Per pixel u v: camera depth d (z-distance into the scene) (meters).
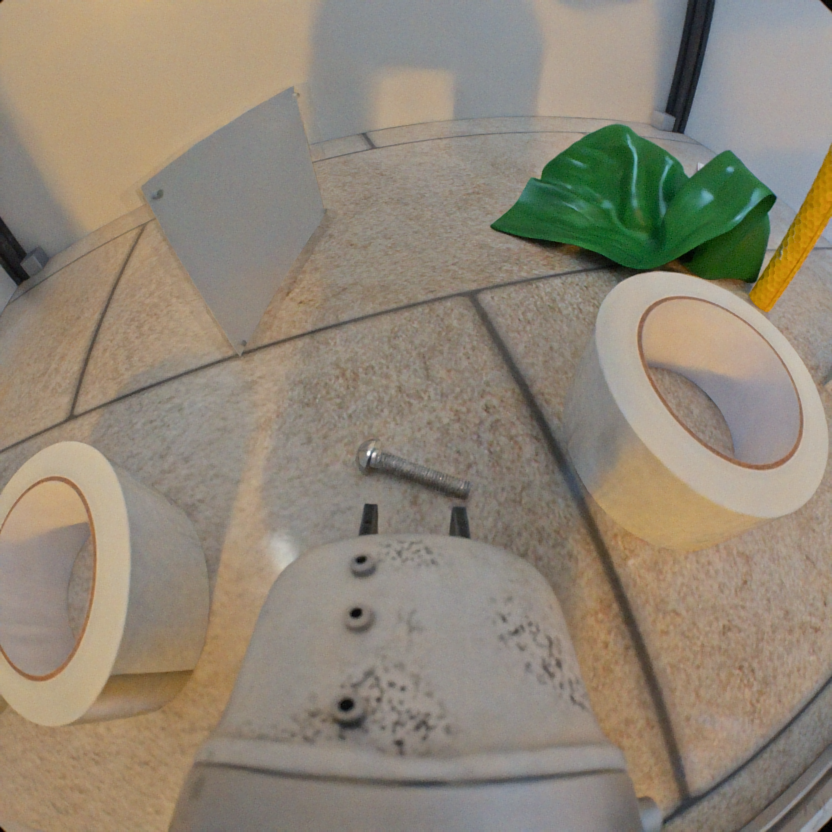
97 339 0.220
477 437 0.156
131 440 0.169
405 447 0.156
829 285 0.205
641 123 0.413
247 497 0.149
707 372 0.151
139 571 0.092
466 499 0.143
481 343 0.183
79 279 0.281
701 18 0.226
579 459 0.139
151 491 0.127
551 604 0.071
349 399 0.171
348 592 0.064
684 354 0.154
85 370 0.204
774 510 0.080
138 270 0.263
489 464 0.150
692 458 0.093
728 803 0.060
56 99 0.195
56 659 0.091
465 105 0.373
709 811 0.061
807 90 0.170
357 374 0.178
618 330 0.120
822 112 0.170
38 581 0.109
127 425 0.175
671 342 0.151
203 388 0.183
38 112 0.193
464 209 0.254
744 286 0.201
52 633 0.102
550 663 0.054
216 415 0.173
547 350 0.178
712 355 0.143
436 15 0.266
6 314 0.286
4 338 0.256
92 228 0.344
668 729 0.086
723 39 0.232
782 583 0.104
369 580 0.066
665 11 0.245
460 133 0.355
